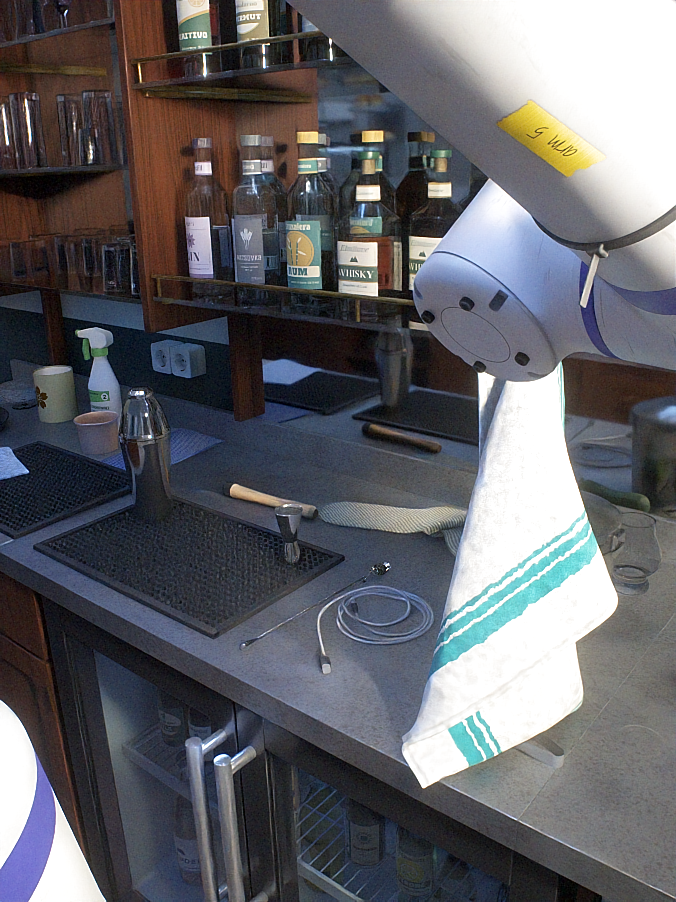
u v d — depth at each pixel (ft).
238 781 3.558
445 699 2.683
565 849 2.423
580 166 0.862
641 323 1.300
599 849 2.393
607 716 2.971
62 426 6.431
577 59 0.750
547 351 1.481
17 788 1.050
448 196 4.062
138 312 6.306
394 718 3.003
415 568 4.091
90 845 4.852
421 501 4.872
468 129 0.834
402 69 0.762
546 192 0.918
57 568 4.180
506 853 2.641
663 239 0.984
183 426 6.237
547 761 2.741
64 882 1.126
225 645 3.485
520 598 2.571
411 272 4.202
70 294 6.830
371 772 2.898
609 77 0.778
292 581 3.979
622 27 0.752
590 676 3.204
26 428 6.408
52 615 4.262
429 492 4.896
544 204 0.950
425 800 2.759
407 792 2.806
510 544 2.556
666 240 0.986
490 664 2.621
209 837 3.535
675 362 1.323
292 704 3.096
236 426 5.845
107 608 3.795
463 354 1.675
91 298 6.653
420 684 3.193
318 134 4.430
